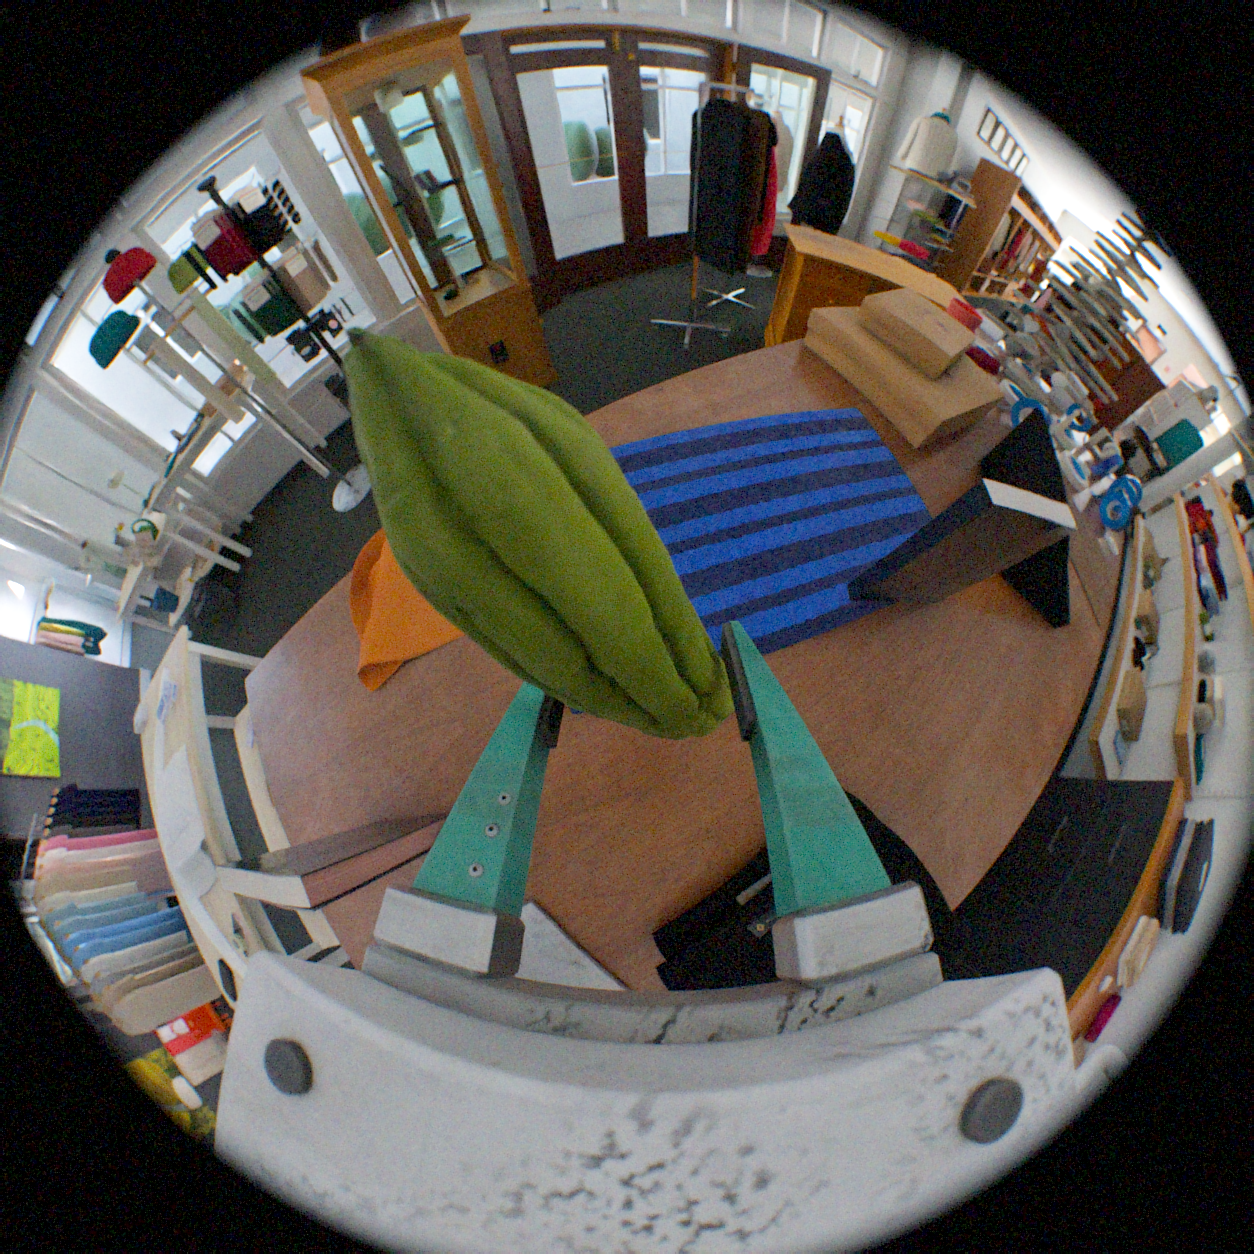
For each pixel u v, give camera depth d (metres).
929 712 0.309
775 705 0.068
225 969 0.318
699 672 0.072
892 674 0.324
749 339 1.672
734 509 0.377
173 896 0.970
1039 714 0.284
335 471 1.428
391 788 0.332
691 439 0.406
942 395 0.331
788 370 0.440
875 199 1.355
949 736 0.299
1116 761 0.551
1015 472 0.286
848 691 0.325
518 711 0.075
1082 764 0.797
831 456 0.390
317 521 1.575
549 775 0.327
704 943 0.225
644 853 0.303
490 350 1.283
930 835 0.274
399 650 0.360
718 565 0.362
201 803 0.477
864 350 0.362
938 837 0.271
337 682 0.367
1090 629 0.295
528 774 0.064
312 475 1.693
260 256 0.322
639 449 0.406
